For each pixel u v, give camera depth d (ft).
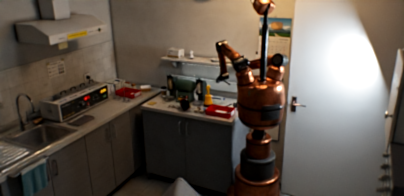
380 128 9.623
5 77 9.617
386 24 8.770
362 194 10.450
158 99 12.043
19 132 9.686
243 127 11.317
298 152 10.950
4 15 9.372
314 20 9.504
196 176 11.479
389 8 8.633
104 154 10.779
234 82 11.765
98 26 10.836
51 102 10.164
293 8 10.169
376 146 9.824
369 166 10.091
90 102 11.201
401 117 5.313
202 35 11.758
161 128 11.500
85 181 10.157
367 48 9.137
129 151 11.987
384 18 8.749
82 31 10.251
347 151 10.241
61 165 9.216
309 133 10.590
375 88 9.357
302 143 10.794
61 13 10.277
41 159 8.312
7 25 9.489
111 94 12.612
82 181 10.040
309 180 11.085
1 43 9.403
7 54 9.606
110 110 11.149
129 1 12.638
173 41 12.341
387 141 5.620
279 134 11.641
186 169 11.577
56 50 11.119
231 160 10.658
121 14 12.978
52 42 9.324
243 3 10.785
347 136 10.101
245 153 9.884
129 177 12.554
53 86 11.174
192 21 11.760
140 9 12.535
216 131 10.565
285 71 10.870
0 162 8.197
